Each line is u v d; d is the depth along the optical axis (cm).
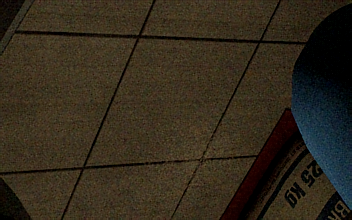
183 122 186.8
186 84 179.9
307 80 13.9
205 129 192.2
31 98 160.0
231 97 190.4
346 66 13.4
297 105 14.3
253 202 214.9
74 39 156.8
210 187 206.5
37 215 180.4
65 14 152.3
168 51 171.3
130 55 166.8
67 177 178.1
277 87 196.5
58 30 153.6
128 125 178.3
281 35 186.2
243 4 174.2
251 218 213.8
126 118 176.7
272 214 208.2
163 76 174.9
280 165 208.2
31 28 150.2
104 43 161.1
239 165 207.2
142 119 179.4
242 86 189.8
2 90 155.2
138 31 163.8
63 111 166.2
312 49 14.1
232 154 203.0
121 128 177.8
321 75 13.7
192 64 177.2
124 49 164.7
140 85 173.0
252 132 201.9
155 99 177.8
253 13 177.4
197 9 168.4
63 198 181.4
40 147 168.9
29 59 154.2
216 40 176.8
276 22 182.8
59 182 177.7
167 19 165.9
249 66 186.9
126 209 194.7
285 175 206.2
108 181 185.6
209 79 182.7
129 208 195.1
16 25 110.5
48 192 177.8
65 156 174.1
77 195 183.1
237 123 196.8
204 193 206.7
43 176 174.2
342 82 13.4
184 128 188.2
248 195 215.8
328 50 13.7
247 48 183.0
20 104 159.4
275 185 208.5
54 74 159.4
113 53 163.8
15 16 109.4
